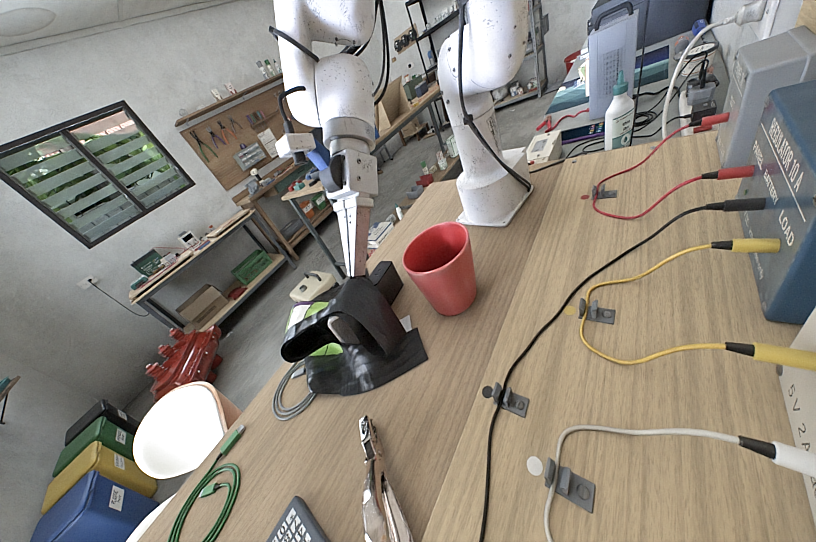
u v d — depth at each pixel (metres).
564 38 3.513
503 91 4.114
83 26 2.330
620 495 0.186
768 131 0.237
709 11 1.012
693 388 0.208
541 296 0.331
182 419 0.856
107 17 2.392
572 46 3.519
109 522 1.278
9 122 2.117
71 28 2.277
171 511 0.372
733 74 0.328
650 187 0.378
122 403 2.712
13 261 2.175
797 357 0.155
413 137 5.708
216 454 0.411
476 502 0.218
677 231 0.310
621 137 0.625
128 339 2.713
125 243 2.649
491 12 0.290
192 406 0.819
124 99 2.577
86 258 2.466
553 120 0.993
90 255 2.483
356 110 0.344
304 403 0.399
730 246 0.219
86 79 2.394
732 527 0.157
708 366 0.213
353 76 0.339
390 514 0.246
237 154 3.260
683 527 0.165
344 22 0.319
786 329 0.207
